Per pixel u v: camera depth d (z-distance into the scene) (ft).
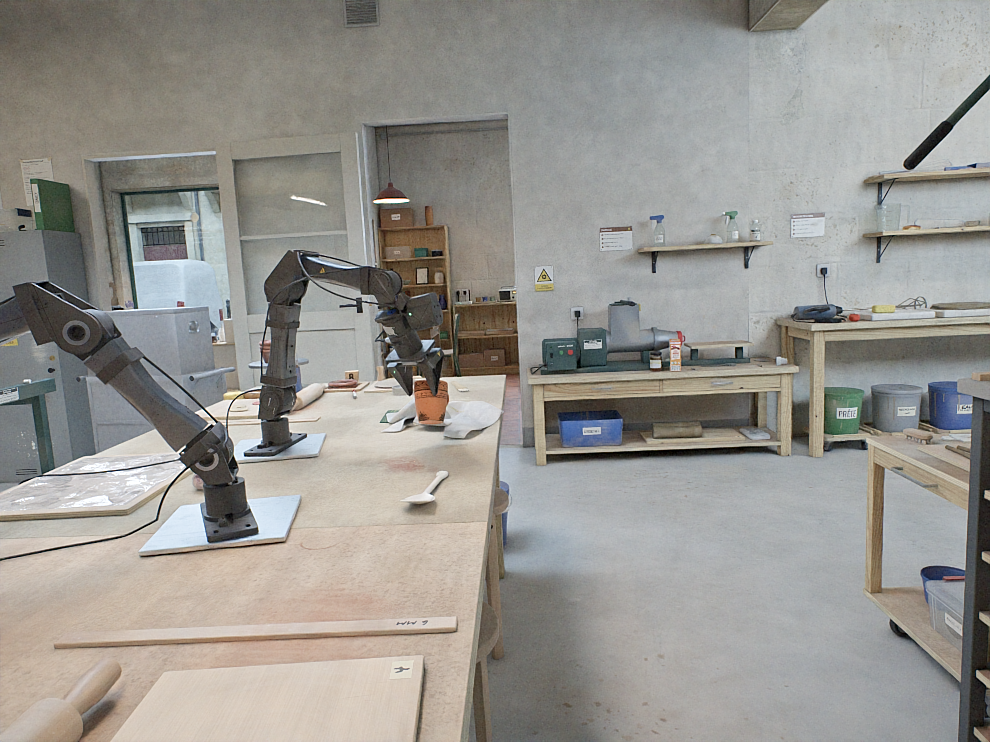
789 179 14.338
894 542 9.207
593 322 14.895
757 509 10.714
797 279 14.605
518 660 6.847
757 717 5.803
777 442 13.533
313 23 14.284
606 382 13.518
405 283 26.737
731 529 9.958
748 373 13.275
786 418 13.463
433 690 2.123
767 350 14.829
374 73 14.372
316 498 4.096
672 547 9.424
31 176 14.933
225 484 3.619
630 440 14.261
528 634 7.332
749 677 6.371
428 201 26.914
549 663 6.766
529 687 6.389
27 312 3.242
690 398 15.040
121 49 14.508
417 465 4.713
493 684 6.465
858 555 8.865
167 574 3.105
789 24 13.665
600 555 9.279
